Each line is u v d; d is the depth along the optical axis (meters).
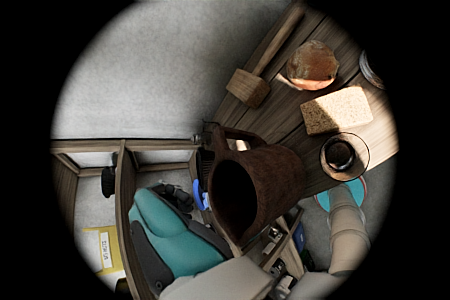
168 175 0.663
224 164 0.147
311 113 0.143
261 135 0.267
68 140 0.193
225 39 0.211
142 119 0.333
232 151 0.116
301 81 0.142
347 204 0.250
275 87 0.220
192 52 0.218
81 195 0.284
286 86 0.197
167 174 0.663
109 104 0.220
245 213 0.146
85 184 0.321
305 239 0.692
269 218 0.079
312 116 0.143
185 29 0.160
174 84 0.282
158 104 0.316
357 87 0.077
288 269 0.468
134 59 0.168
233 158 0.109
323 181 0.149
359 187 0.360
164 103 0.324
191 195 0.673
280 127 0.222
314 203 0.695
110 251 0.150
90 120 0.212
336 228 0.202
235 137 0.170
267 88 0.220
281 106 0.215
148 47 0.161
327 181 0.143
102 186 0.275
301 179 0.121
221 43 0.218
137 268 0.187
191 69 0.262
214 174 0.151
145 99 0.277
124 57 0.150
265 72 0.235
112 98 0.212
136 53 0.159
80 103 0.155
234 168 0.178
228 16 0.156
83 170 0.321
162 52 0.188
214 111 0.455
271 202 0.079
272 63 0.213
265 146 0.167
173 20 0.132
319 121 0.134
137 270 0.181
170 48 0.187
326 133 0.144
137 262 0.208
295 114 0.190
